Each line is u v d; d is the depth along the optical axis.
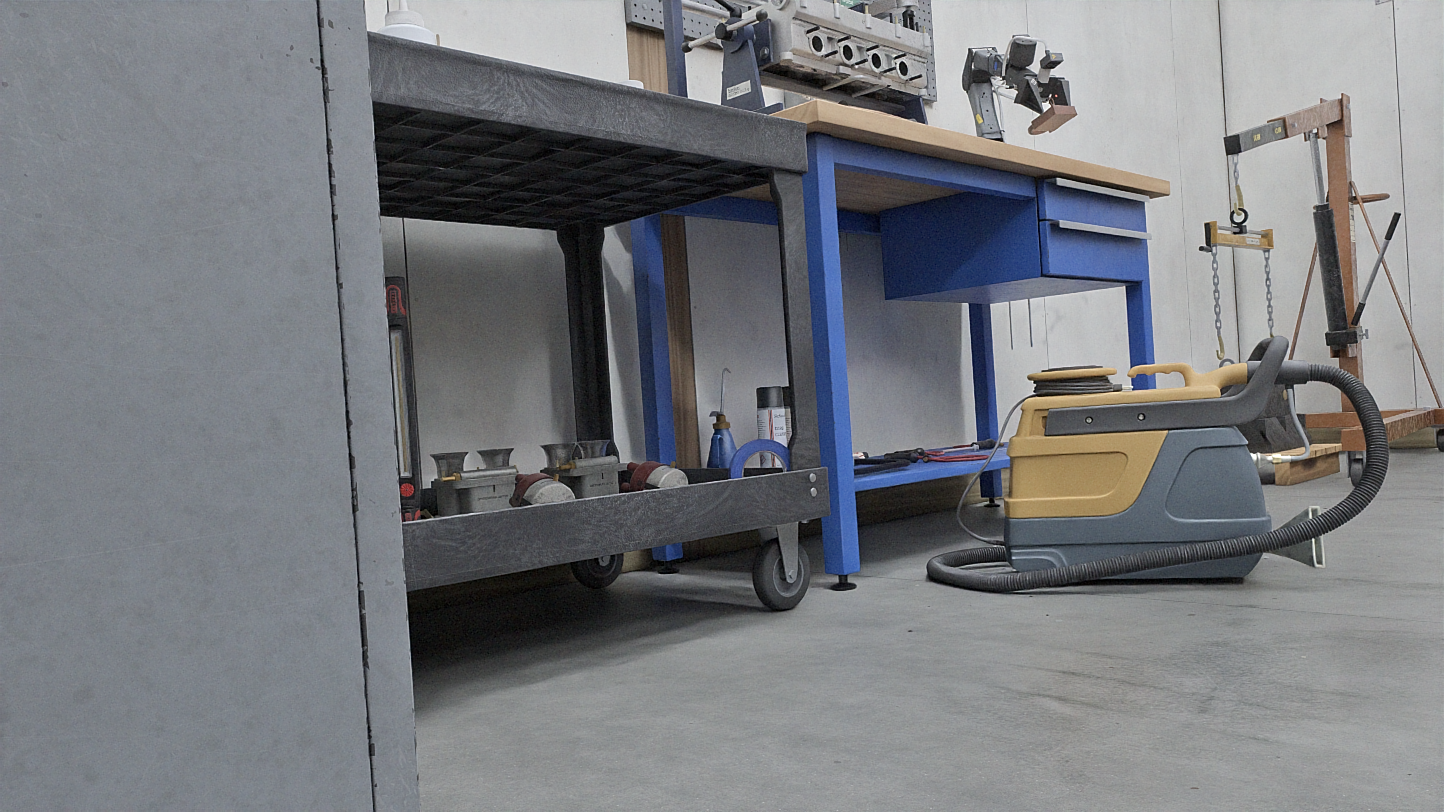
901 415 3.196
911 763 1.055
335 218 0.453
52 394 0.378
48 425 0.377
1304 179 4.800
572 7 2.406
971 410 3.457
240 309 0.424
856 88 2.429
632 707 1.324
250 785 0.420
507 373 2.249
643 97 1.621
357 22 0.463
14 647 0.368
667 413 2.404
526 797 1.032
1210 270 4.840
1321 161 4.749
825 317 2.028
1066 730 1.126
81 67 0.389
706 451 2.637
